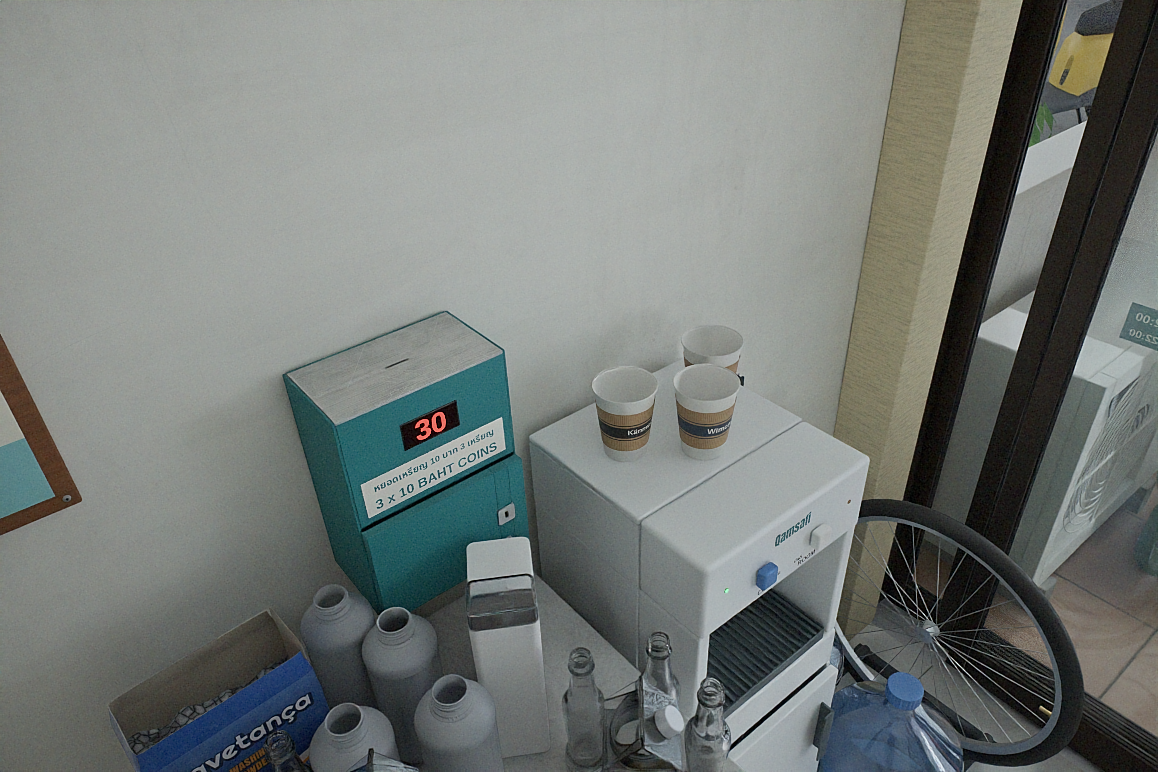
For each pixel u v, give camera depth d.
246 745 0.886
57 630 0.921
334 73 0.853
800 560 1.159
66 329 0.797
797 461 1.162
